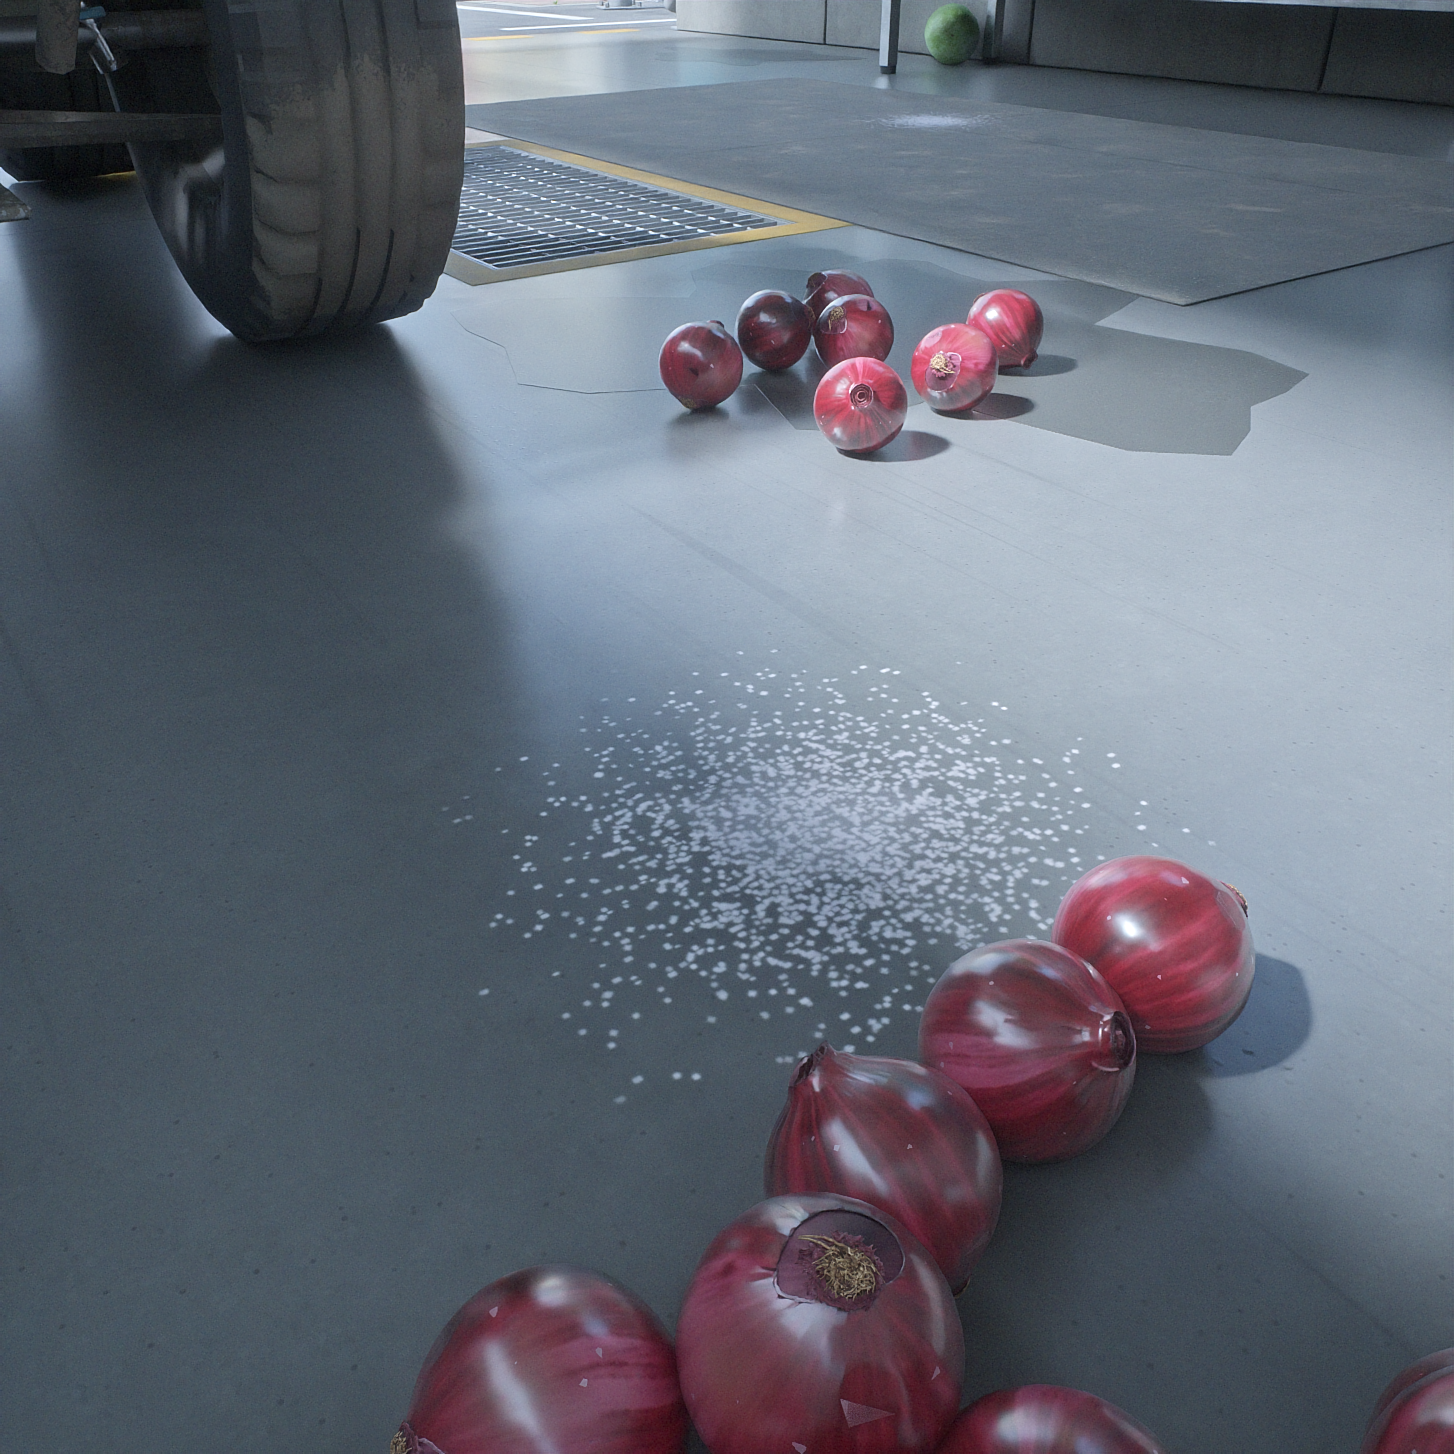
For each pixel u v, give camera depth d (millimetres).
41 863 614
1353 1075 493
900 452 1075
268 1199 450
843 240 1788
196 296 1407
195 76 1370
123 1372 397
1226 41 3344
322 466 1061
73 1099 490
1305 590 847
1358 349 1315
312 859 614
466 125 2832
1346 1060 500
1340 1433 377
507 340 1375
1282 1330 405
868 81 3543
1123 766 674
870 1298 315
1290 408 1160
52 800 658
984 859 609
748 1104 484
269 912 581
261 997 535
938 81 3524
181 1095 491
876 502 983
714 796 655
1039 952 446
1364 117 2811
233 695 746
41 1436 380
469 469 1051
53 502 1000
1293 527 935
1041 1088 419
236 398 1216
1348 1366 394
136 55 1362
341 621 824
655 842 623
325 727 715
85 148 2145
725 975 543
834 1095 396
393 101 1102
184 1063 505
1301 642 787
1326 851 611
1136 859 494
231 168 1133
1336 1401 385
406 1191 452
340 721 720
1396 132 2613
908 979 540
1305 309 1450
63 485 1031
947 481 1018
